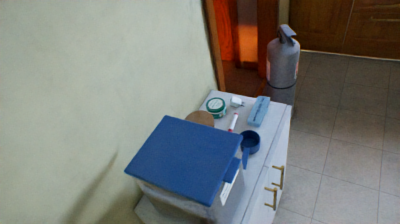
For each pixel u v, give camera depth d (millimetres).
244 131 978
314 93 2174
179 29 898
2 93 467
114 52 668
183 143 703
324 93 2156
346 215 1508
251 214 824
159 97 883
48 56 522
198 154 671
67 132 600
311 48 2524
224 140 687
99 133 685
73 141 620
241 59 2486
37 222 586
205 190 601
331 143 1835
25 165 532
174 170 651
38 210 581
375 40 2164
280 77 1737
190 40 977
